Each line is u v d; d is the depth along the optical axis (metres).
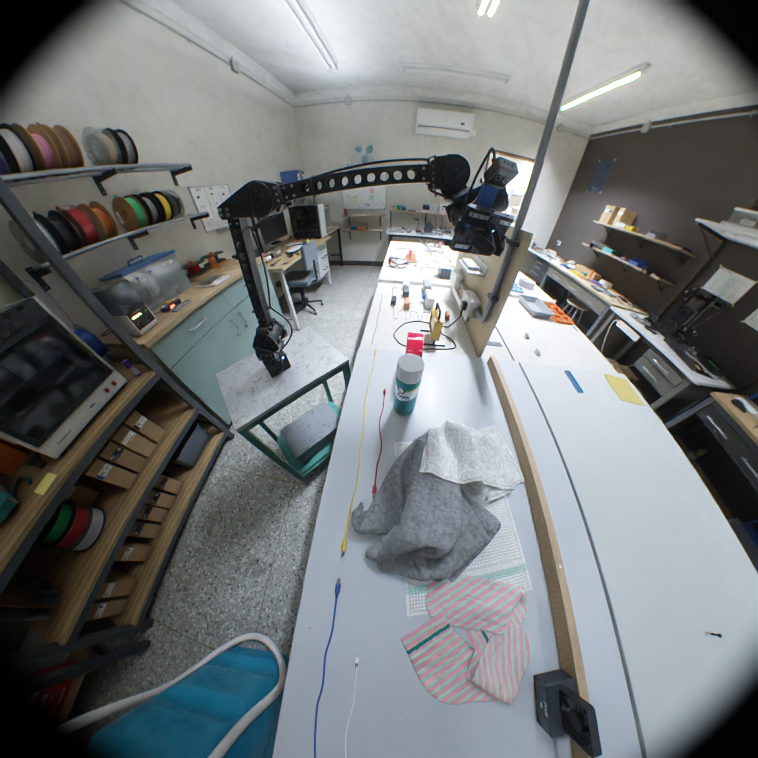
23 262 0.340
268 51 0.903
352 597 0.276
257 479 1.076
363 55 1.087
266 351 0.602
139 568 0.575
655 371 1.017
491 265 0.632
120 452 0.579
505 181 0.253
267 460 1.164
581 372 0.696
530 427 0.524
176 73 0.589
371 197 2.771
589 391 0.625
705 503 0.311
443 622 0.247
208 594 0.644
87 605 0.306
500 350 0.795
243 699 0.290
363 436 0.502
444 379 0.644
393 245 1.919
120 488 0.588
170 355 0.778
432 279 1.252
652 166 1.079
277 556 0.816
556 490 0.400
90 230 0.486
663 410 1.263
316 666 0.198
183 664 0.428
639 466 0.418
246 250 0.388
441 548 0.285
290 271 2.236
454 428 0.460
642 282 1.451
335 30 0.791
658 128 0.898
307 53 1.005
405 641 0.229
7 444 0.287
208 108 0.890
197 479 0.925
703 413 0.719
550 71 0.935
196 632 0.525
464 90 1.548
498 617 0.239
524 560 0.307
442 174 0.285
